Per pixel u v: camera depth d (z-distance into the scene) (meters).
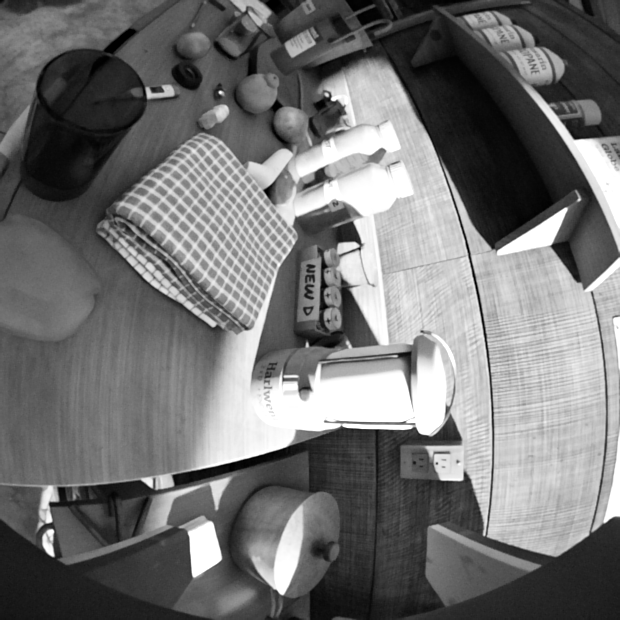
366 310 0.544
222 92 0.331
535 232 0.336
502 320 0.407
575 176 0.250
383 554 0.408
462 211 0.485
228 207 0.241
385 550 0.410
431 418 0.211
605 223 0.207
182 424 0.233
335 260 0.435
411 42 0.651
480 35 0.352
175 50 0.270
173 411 0.228
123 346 0.201
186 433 0.234
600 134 0.289
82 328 0.173
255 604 0.283
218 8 0.362
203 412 0.256
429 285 0.501
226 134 0.350
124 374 0.197
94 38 0.742
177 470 0.215
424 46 0.532
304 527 0.286
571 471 0.266
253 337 0.338
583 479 0.245
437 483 0.402
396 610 0.338
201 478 0.757
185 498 0.266
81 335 0.172
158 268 0.209
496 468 0.351
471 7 0.489
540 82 0.315
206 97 0.321
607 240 0.212
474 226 0.466
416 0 0.682
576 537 0.204
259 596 0.295
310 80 0.721
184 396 0.242
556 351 0.338
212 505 0.293
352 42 0.570
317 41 0.413
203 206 0.215
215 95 0.338
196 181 0.210
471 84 0.504
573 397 0.302
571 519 0.229
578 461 0.263
